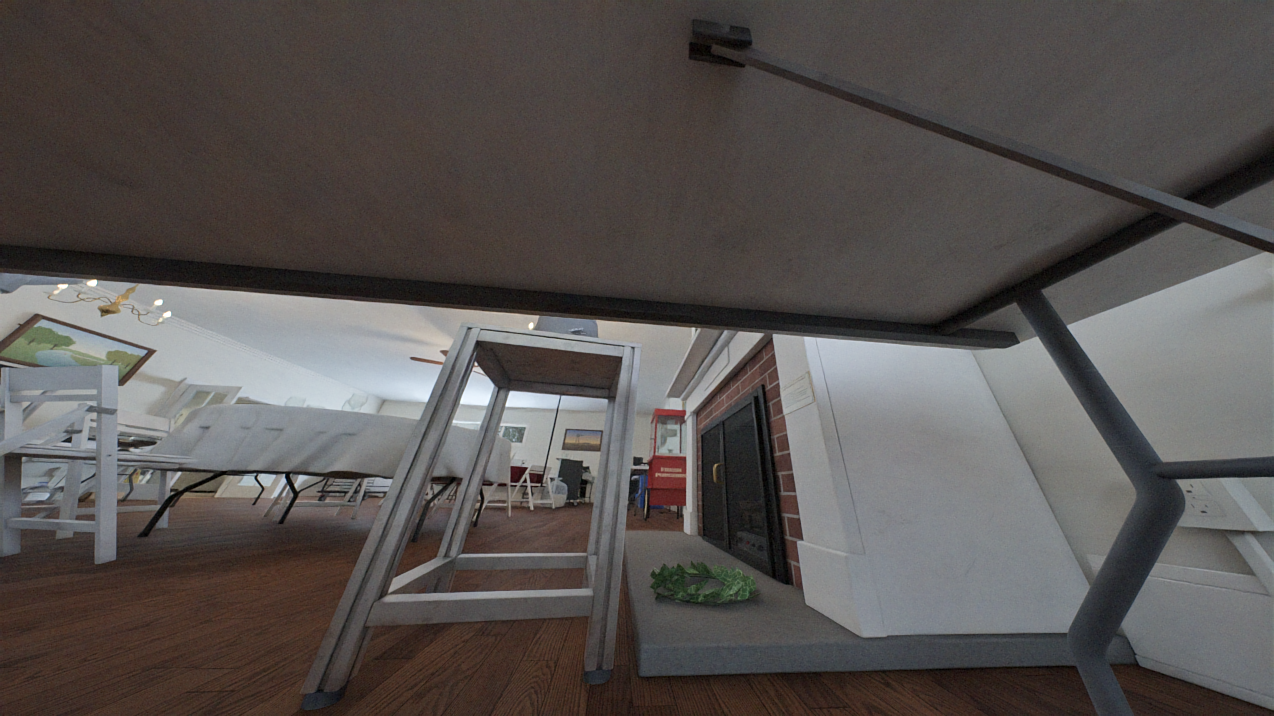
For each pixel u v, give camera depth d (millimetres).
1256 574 467
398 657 516
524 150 276
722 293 464
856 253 379
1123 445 315
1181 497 286
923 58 211
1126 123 244
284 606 714
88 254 413
